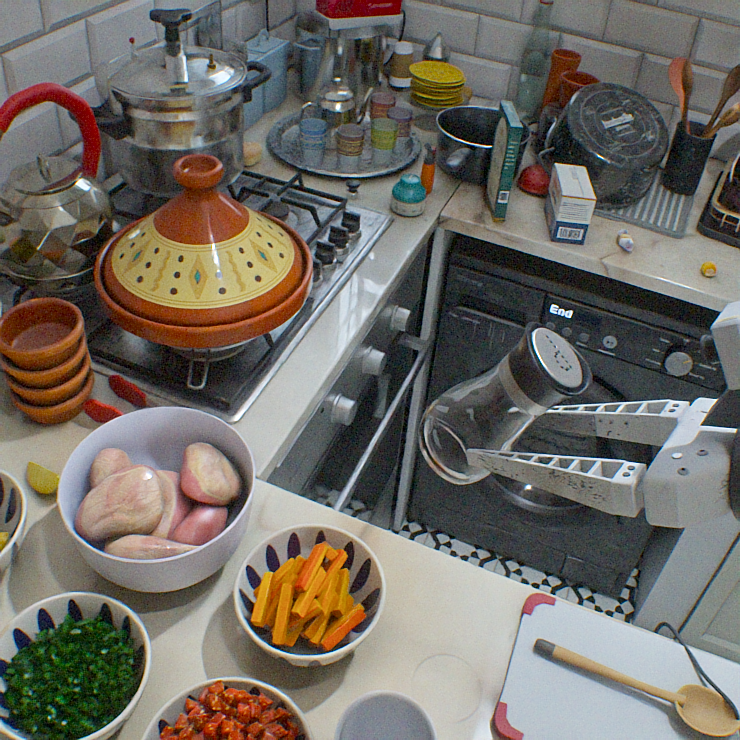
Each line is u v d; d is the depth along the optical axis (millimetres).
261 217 1033
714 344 394
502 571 1978
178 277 925
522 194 1510
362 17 1696
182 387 992
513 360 480
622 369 1521
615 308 1445
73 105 1015
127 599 773
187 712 622
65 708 634
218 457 822
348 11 1670
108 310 943
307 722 628
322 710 704
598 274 1366
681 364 1428
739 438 392
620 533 1780
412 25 1848
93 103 1327
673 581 1739
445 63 1694
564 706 714
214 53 1275
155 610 767
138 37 1386
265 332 953
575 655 743
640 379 1518
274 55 1645
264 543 767
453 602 805
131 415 828
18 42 1122
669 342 1438
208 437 853
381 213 1391
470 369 1676
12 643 672
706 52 1619
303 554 795
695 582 1713
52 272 1033
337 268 1247
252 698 651
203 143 1228
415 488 1973
